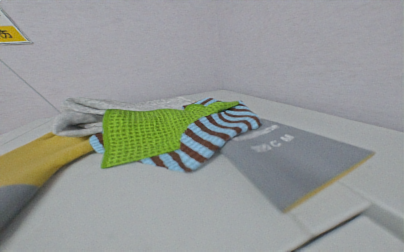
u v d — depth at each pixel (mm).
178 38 433
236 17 362
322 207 92
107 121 181
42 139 216
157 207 104
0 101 386
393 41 159
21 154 178
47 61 368
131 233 89
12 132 304
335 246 76
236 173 127
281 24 265
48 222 102
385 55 168
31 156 177
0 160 163
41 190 132
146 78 475
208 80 556
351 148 117
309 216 88
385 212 89
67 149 179
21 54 344
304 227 84
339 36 198
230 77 512
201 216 95
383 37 164
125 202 111
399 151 132
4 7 294
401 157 125
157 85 502
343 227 84
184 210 100
